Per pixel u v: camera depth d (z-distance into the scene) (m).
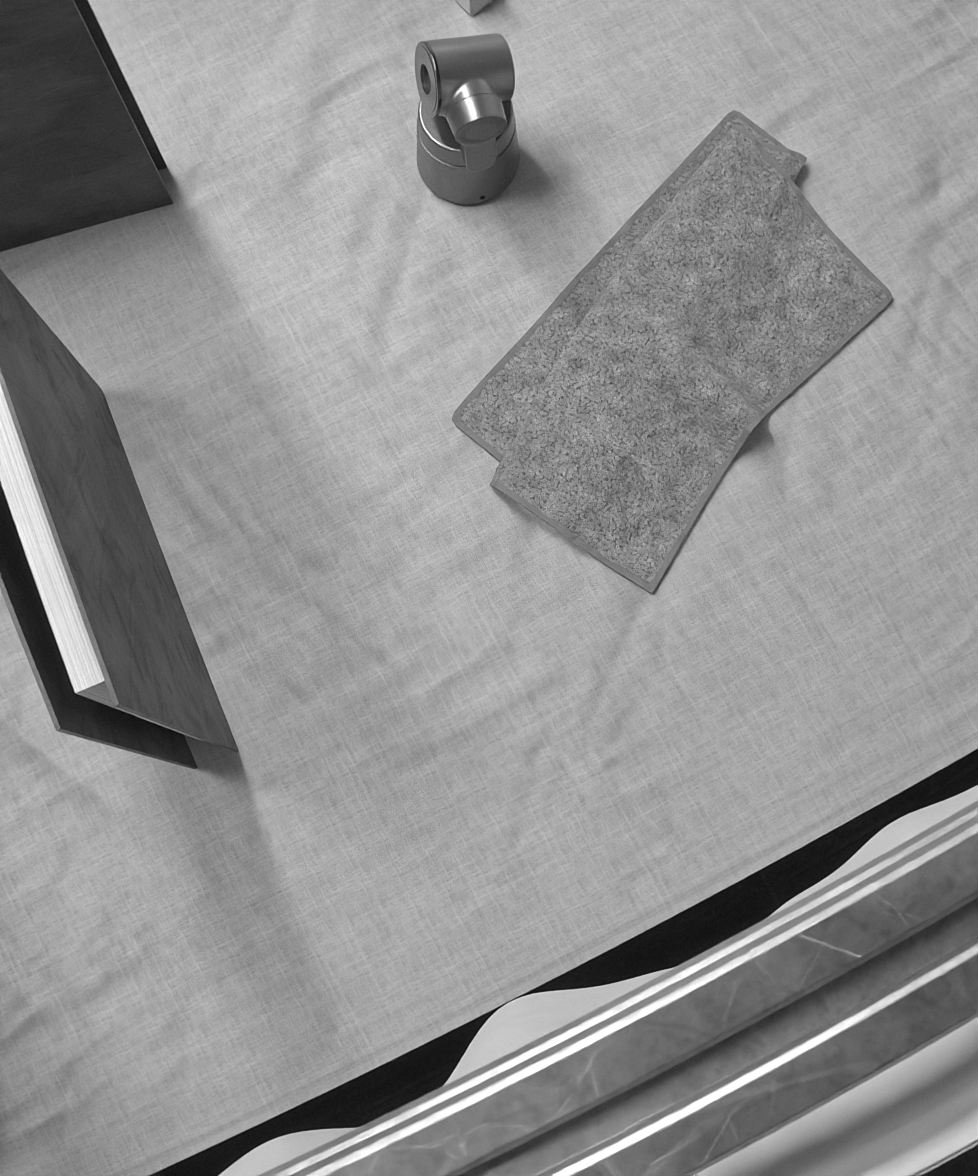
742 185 0.951
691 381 0.923
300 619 0.931
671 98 0.987
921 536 0.931
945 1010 0.316
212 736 0.839
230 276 0.971
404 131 0.986
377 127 0.987
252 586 0.935
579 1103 0.315
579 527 0.924
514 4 1.002
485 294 0.965
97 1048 0.888
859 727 0.911
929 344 0.953
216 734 0.856
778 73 0.989
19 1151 0.878
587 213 0.973
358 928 0.898
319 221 0.976
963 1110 0.337
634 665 0.921
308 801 0.912
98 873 0.907
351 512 0.942
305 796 0.912
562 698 0.919
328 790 0.912
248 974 0.894
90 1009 0.892
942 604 0.923
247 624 0.931
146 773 0.917
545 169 0.979
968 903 0.329
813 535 0.933
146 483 0.948
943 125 0.980
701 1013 0.318
